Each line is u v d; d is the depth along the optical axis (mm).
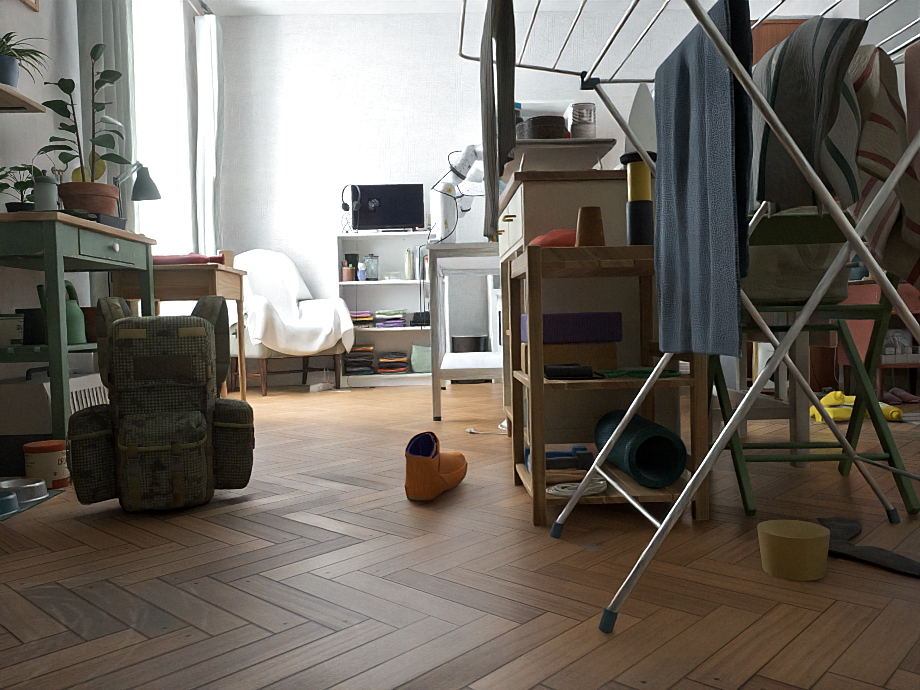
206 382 1868
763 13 5084
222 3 5151
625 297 2103
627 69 5464
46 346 2345
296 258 5442
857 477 2027
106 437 1823
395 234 5144
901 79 3801
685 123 1317
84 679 981
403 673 975
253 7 5229
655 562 1381
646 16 5453
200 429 1801
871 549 1378
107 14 3258
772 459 1739
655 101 1478
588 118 2132
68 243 2350
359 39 5394
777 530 1366
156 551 1529
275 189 5417
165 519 1779
